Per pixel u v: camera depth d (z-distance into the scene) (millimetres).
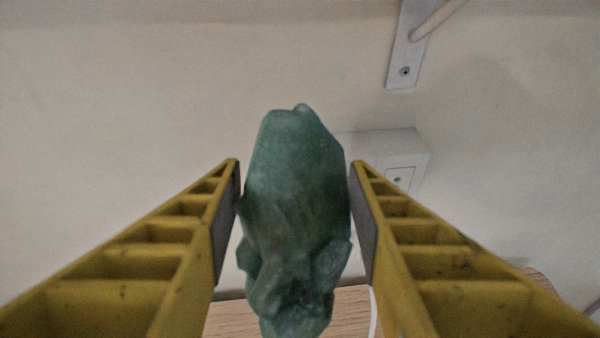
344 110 298
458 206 407
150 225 100
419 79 288
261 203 123
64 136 277
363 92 289
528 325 80
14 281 382
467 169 368
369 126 313
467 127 330
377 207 109
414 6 245
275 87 275
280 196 126
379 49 266
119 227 351
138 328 79
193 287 84
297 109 132
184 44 243
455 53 278
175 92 266
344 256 132
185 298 78
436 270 92
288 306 128
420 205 111
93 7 221
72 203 322
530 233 468
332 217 135
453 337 82
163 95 266
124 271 89
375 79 283
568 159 380
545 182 401
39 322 74
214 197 113
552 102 325
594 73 310
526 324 80
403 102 301
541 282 460
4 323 68
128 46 239
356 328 410
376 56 270
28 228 335
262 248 127
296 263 128
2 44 227
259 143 124
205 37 242
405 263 90
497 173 379
